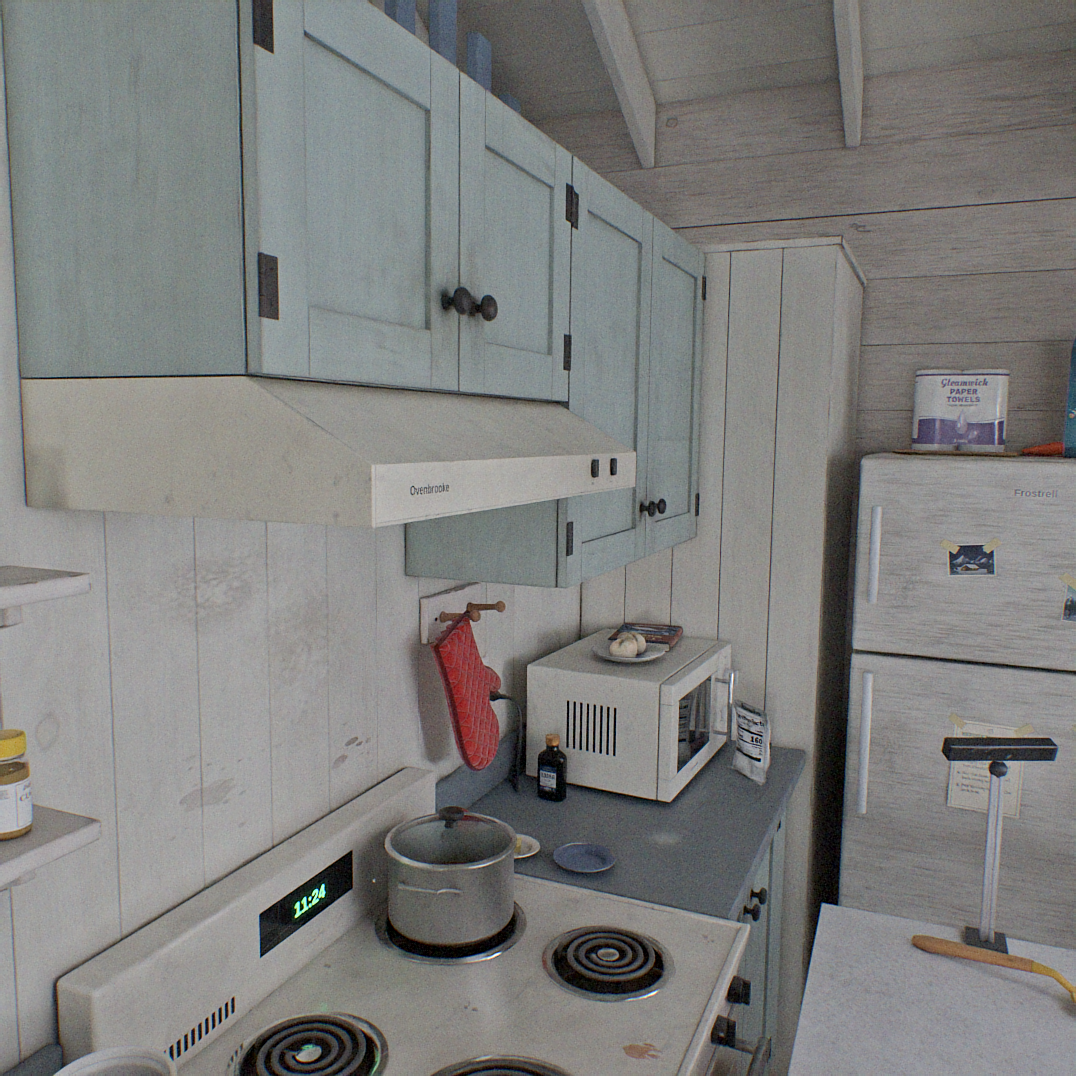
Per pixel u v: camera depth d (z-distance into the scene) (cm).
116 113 89.7
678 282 214.9
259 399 86.3
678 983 135.5
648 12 273.5
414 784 166.1
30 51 93.3
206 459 89.5
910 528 216.0
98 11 89.3
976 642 212.8
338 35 93.5
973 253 272.8
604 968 136.4
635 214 181.5
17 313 98.0
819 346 224.6
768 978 224.3
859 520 220.6
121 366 92.6
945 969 142.3
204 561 125.0
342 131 96.3
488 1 280.5
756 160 294.4
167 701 120.3
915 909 224.0
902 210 279.5
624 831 186.0
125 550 112.8
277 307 87.2
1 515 97.7
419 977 136.2
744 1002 144.9
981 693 213.4
